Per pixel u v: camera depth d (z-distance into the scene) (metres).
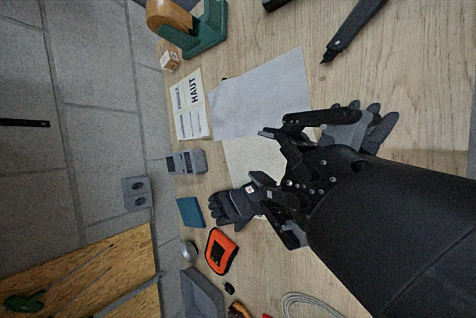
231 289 0.488
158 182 0.634
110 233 0.514
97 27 0.481
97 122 0.484
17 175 0.372
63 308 0.423
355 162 0.075
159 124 0.634
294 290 0.355
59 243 0.426
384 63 0.220
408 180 0.051
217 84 0.438
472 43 0.173
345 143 0.083
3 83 0.356
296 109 0.303
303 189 0.102
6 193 0.361
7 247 0.363
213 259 0.506
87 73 0.465
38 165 0.396
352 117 0.074
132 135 0.559
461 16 0.176
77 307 0.444
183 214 0.631
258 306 0.435
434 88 0.194
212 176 0.501
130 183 0.513
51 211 0.414
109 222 0.511
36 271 0.386
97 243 0.476
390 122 0.215
